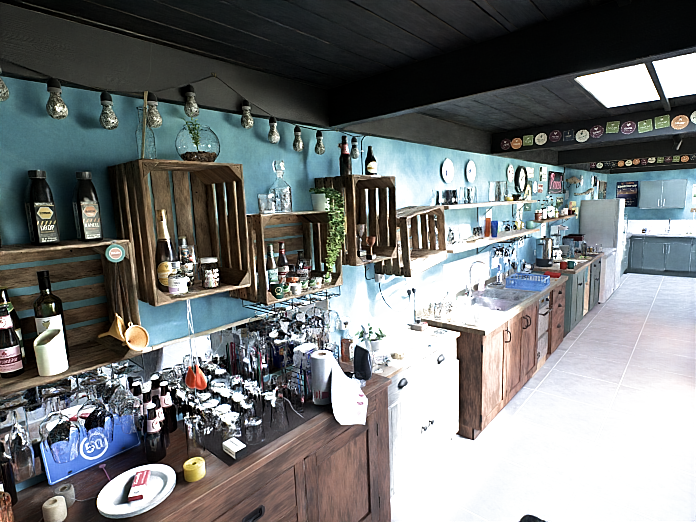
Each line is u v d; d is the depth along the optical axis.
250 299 1.801
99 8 1.264
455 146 3.456
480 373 2.905
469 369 2.958
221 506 1.373
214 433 1.639
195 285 1.662
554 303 4.304
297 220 2.201
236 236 1.666
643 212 9.067
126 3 1.239
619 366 4.207
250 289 1.790
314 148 2.272
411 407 2.475
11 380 1.152
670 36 1.257
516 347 3.462
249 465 1.432
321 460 1.739
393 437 2.341
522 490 2.489
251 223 1.722
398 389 2.385
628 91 2.900
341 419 1.781
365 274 2.697
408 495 2.484
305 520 1.693
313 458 1.699
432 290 3.423
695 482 2.499
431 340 2.775
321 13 1.353
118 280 1.406
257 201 2.003
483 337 2.863
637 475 2.581
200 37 1.507
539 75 1.519
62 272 1.396
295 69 1.904
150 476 1.370
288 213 1.776
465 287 3.724
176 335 1.733
